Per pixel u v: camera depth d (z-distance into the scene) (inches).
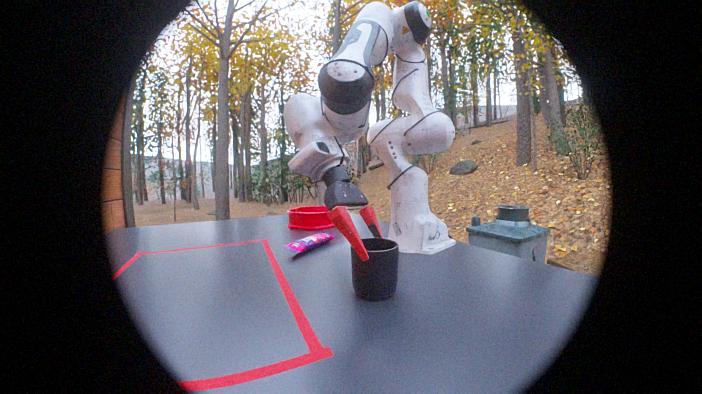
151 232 35.00
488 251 23.71
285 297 15.31
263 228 38.70
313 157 14.54
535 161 172.54
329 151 15.32
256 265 21.34
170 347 9.36
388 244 16.82
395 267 14.86
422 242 23.95
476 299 14.22
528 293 14.24
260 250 26.15
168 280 17.11
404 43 24.32
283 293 15.88
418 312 13.21
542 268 18.07
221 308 13.57
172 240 30.16
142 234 33.29
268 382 8.17
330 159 15.88
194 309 13.19
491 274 17.88
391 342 10.68
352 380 8.42
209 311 13.12
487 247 69.16
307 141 16.41
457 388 7.65
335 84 13.94
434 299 14.62
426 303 14.18
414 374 8.59
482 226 72.69
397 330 11.61
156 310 12.47
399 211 24.94
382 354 9.88
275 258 23.34
